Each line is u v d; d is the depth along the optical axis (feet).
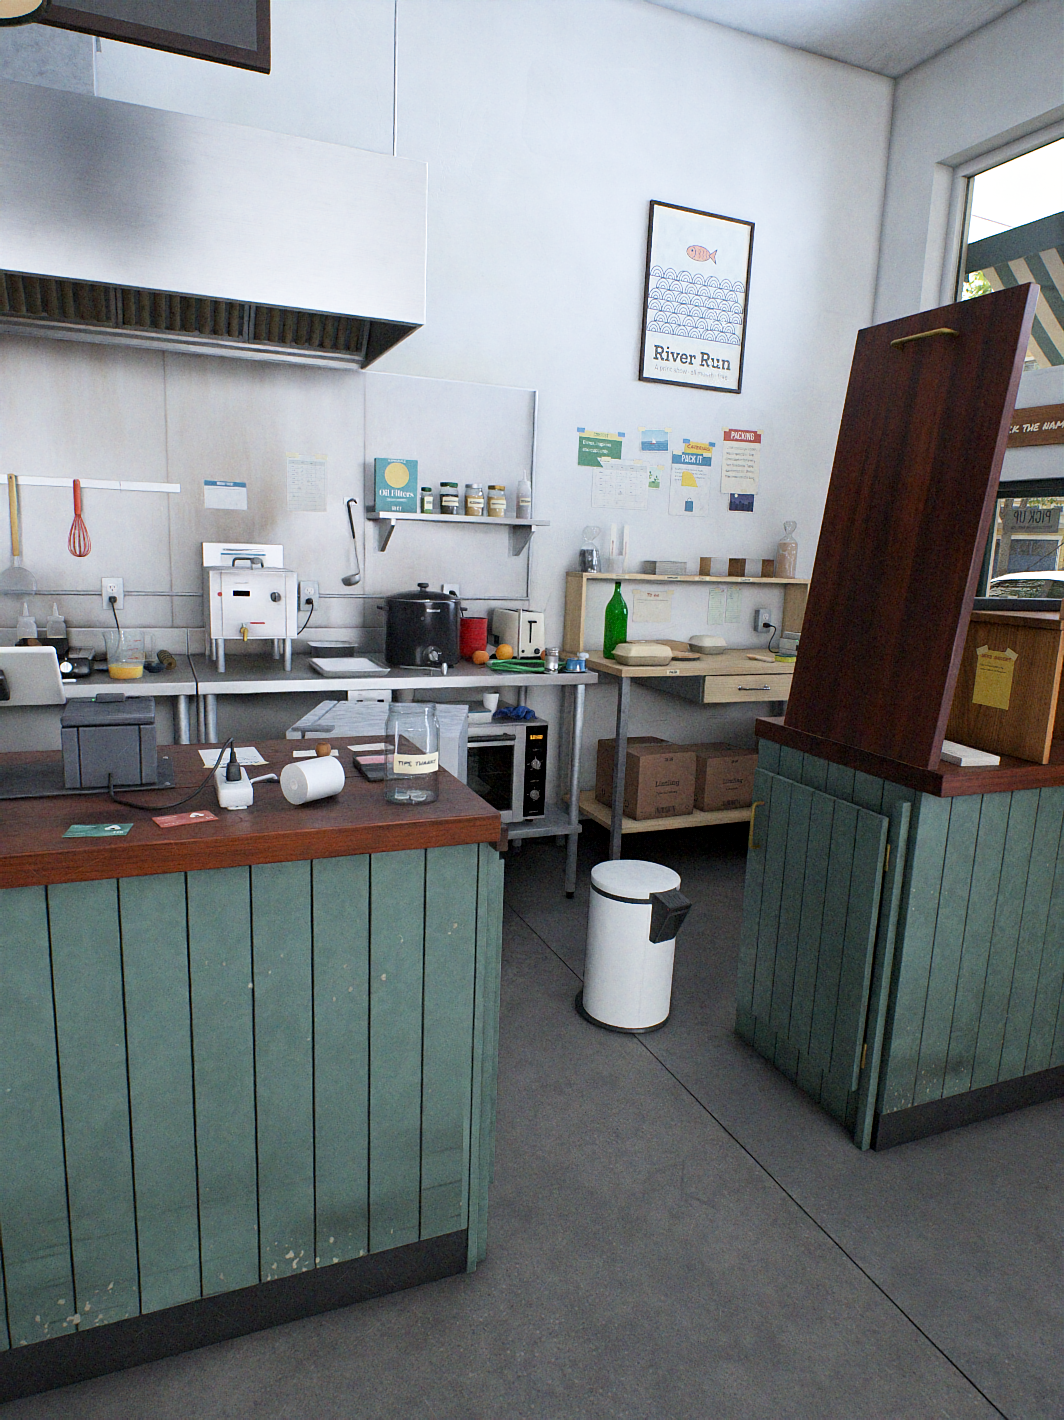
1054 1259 5.823
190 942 4.507
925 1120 6.981
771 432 13.917
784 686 12.476
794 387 13.931
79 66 8.768
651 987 8.359
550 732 13.384
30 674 4.916
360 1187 5.136
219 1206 4.824
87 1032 4.392
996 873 6.744
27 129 7.353
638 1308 5.336
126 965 4.406
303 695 11.872
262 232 8.168
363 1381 4.799
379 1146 5.135
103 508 10.548
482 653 11.239
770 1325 5.249
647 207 12.477
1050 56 11.290
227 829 4.411
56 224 7.552
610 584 13.321
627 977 8.306
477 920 5.119
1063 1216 6.215
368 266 8.573
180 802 4.699
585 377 12.581
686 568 13.222
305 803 4.894
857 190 13.726
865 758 6.777
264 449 11.113
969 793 6.239
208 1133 4.726
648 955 8.278
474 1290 5.422
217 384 10.775
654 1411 4.693
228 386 10.826
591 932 8.514
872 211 13.898
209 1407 4.617
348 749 6.191
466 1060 5.254
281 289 8.317
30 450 10.154
